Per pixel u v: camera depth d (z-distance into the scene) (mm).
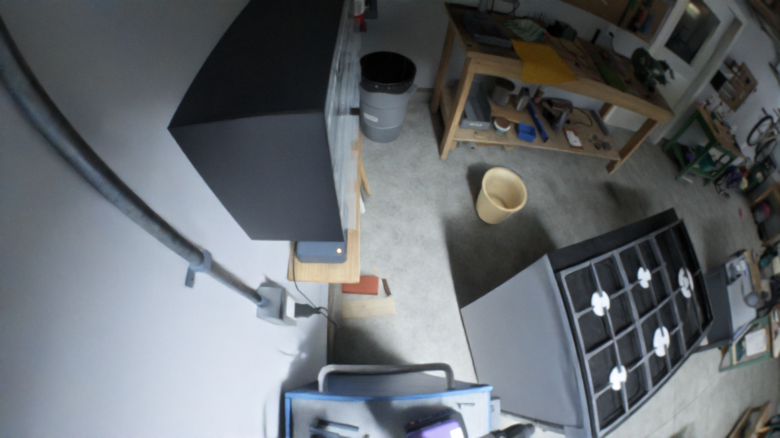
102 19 103
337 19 302
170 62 204
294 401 527
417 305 1565
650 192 2035
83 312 116
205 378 270
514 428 324
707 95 1494
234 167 283
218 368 306
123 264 166
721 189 2263
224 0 274
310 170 296
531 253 1720
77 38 86
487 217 1725
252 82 243
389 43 1770
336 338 1469
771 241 1676
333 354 1431
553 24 1479
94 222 135
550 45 1323
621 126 2382
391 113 1766
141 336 176
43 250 86
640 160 2215
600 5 1209
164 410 182
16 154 61
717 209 2065
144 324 183
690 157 1990
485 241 1746
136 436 133
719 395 1038
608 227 1832
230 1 290
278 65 255
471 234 1763
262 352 475
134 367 158
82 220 123
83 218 124
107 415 111
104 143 140
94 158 117
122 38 131
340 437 429
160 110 205
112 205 155
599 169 2086
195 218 287
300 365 759
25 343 59
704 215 1988
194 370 250
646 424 1125
